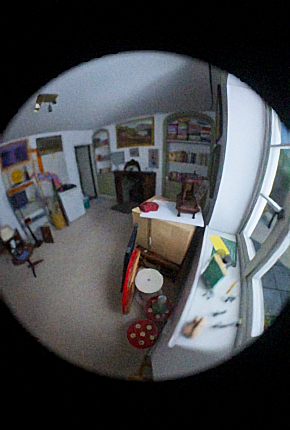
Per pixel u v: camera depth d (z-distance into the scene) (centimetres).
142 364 39.7
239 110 40.2
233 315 33.2
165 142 210.2
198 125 162.1
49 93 48.9
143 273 106.4
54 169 233.1
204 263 66.1
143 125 208.9
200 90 76.8
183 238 97.4
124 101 123.6
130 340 57.3
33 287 102.2
